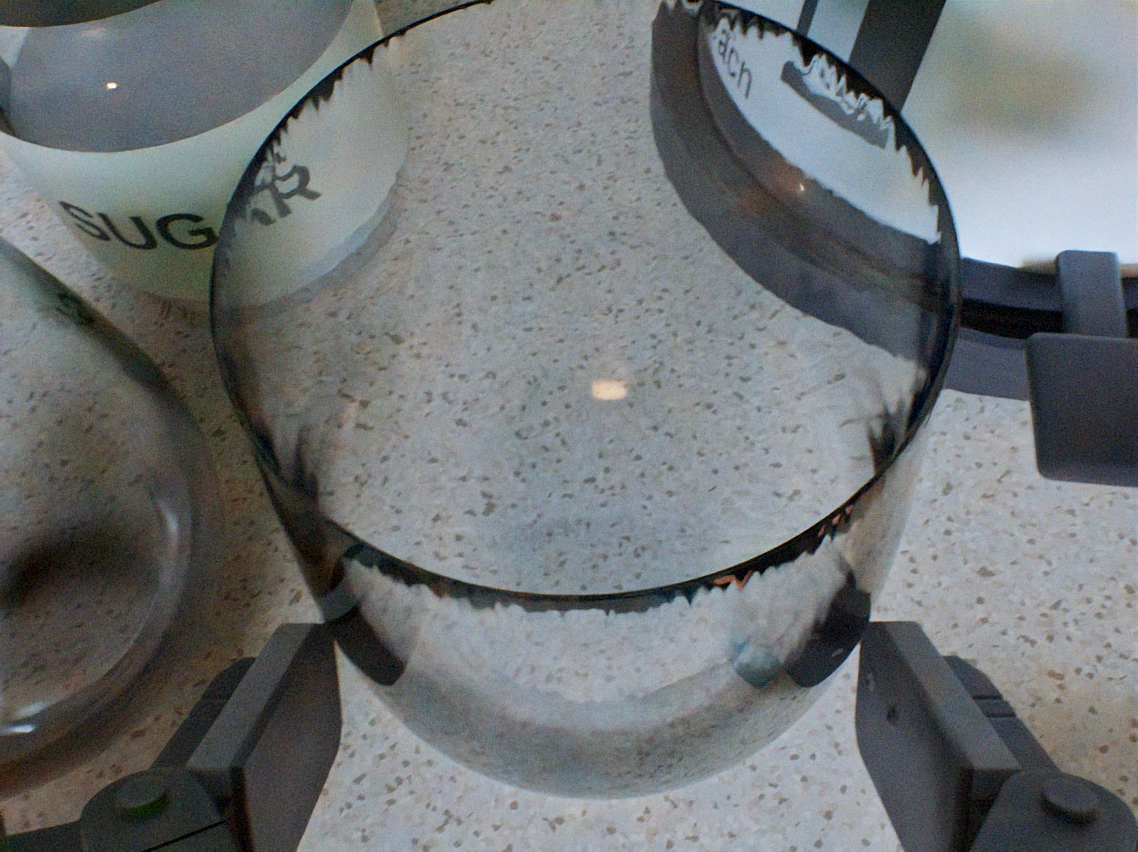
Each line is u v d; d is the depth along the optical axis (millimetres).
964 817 103
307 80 181
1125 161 163
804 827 177
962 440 210
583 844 179
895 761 123
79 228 203
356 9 188
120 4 153
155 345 234
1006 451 208
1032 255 186
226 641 200
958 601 194
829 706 187
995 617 192
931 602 194
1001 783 102
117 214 190
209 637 201
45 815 187
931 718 110
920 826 114
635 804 181
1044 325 205
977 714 111
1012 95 159
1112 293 177
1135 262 184
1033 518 201
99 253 211
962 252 191
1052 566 196
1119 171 165
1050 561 197
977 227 184
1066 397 168
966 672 127
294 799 122
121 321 238
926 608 194
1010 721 116
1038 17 148
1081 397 168
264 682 121
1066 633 190
